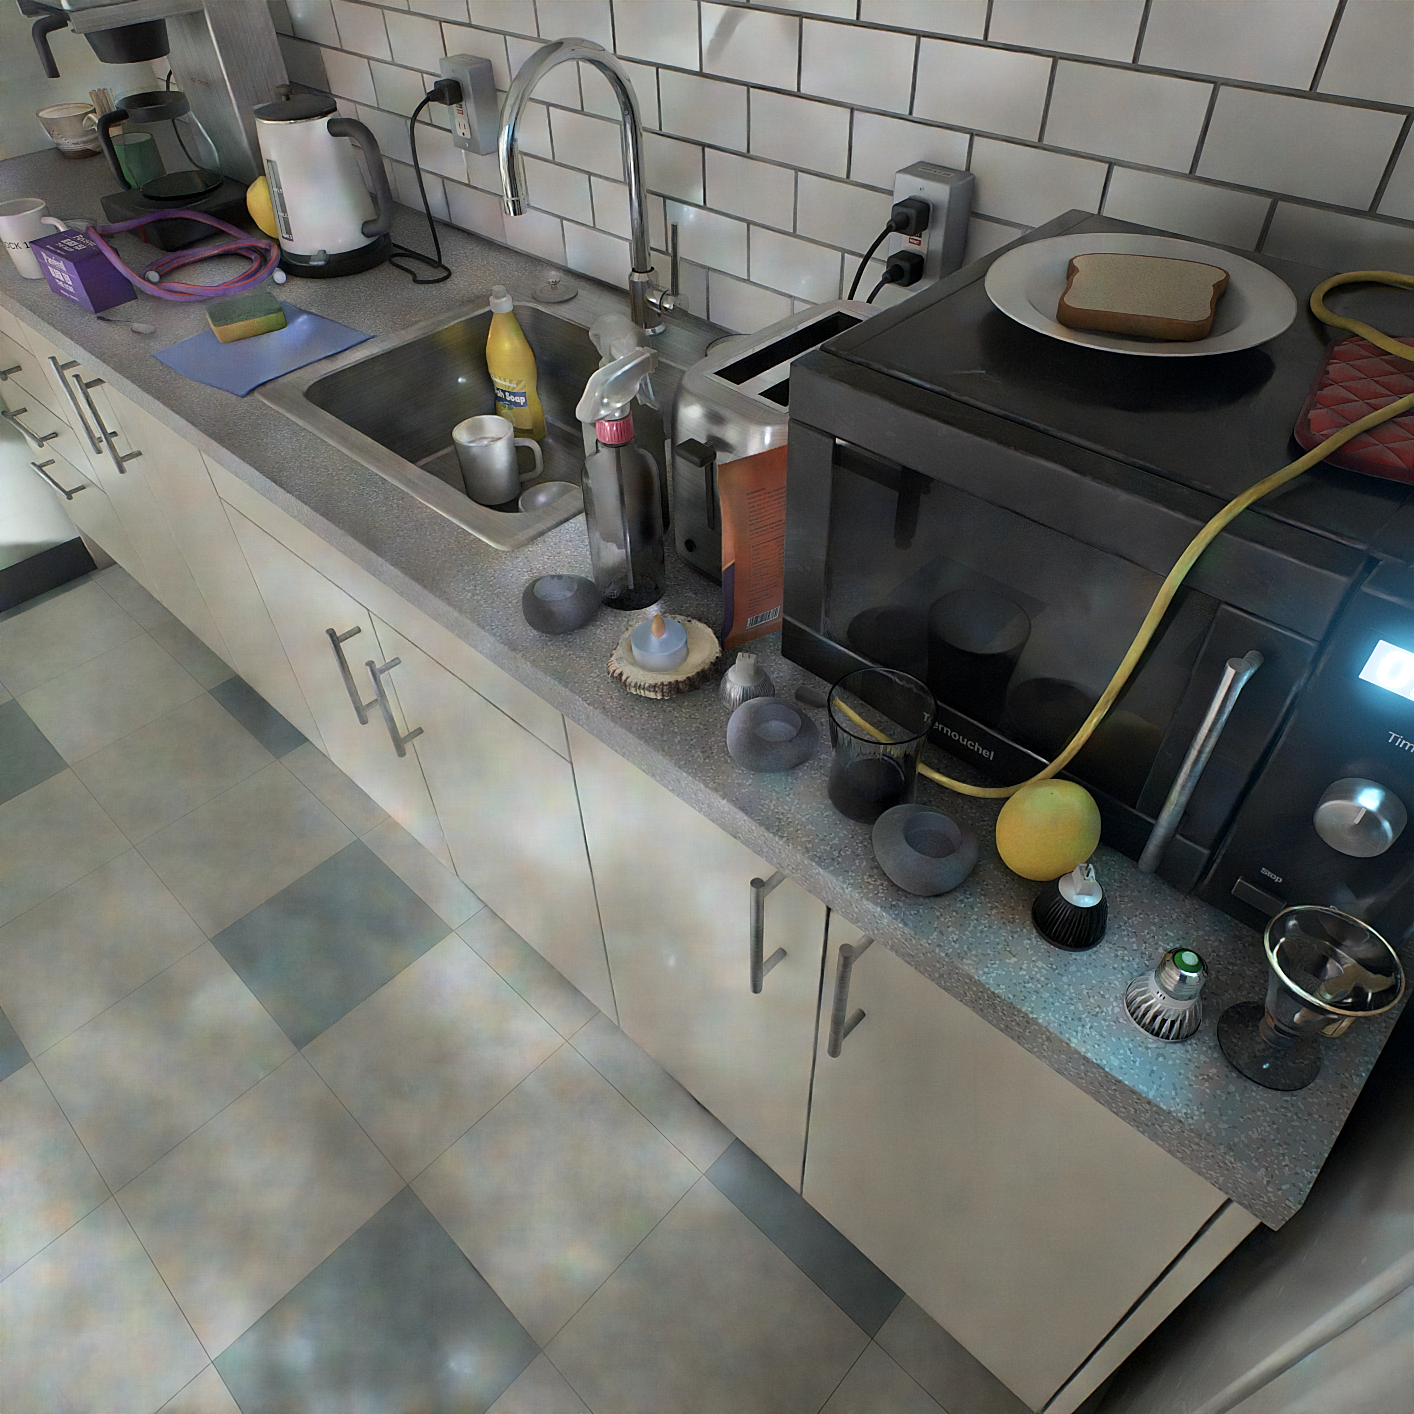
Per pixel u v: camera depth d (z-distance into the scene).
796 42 1.092
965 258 1.087
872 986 0.873
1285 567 0.535
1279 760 0.599
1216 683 0.601
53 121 1.992
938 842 0.741
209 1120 1.555
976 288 0.777
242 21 1.584
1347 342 0.674
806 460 0.743
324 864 1.899
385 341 1.403
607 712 0.872
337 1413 1.280
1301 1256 0.682
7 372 1.949
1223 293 0.722
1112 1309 0.878
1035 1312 0.992
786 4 1.077
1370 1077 0.848
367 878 1.873
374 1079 1.595
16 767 2.101
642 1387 1.291
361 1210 1.455
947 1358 1.304
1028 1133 0.820
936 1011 0.819
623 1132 1.523
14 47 2.003
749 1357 1.311
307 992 1.708
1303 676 0.562
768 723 0.833
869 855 0.755
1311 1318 0.564
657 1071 1.590
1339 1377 0.463
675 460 0.934
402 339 1.406
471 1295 1.372
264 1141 1.530
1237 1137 0.600
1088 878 0.667
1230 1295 0.843
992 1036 0.780
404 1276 1.391
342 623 1.386
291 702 1.857
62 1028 1.673
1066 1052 0.652
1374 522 0.545
